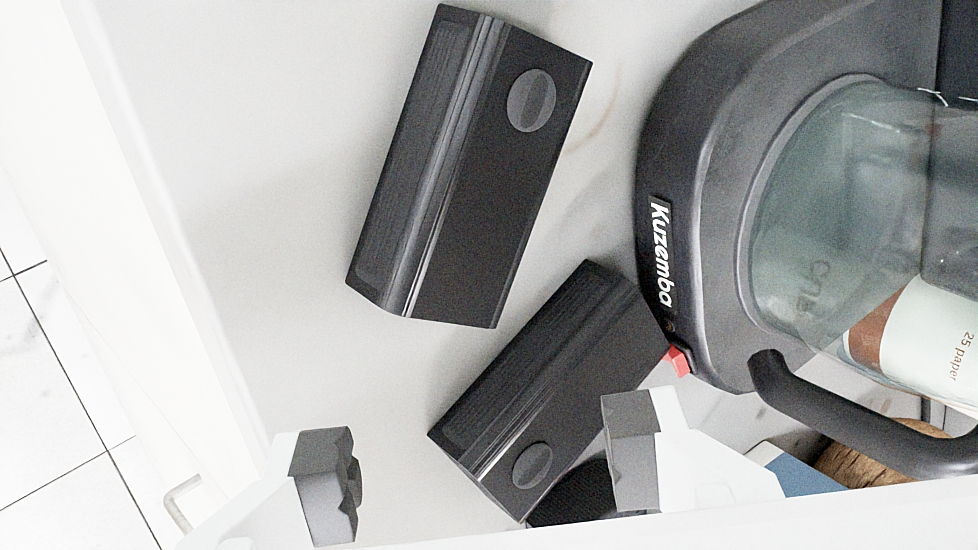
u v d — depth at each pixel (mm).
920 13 448
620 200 425
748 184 409
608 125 403
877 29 430
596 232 422
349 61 316
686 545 132
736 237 415
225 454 632
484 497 439
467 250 335
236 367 330
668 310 435
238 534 163
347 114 322
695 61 403
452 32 319
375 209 336
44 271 1170
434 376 391
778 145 407
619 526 138
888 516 132
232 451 600
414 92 329
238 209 309
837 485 546
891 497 136
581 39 376
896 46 445
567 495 457
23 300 1165
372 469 388
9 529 1258
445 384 397
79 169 572
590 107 393
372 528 400
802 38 397
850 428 353
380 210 333
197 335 507
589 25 377
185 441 790
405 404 387
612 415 178
